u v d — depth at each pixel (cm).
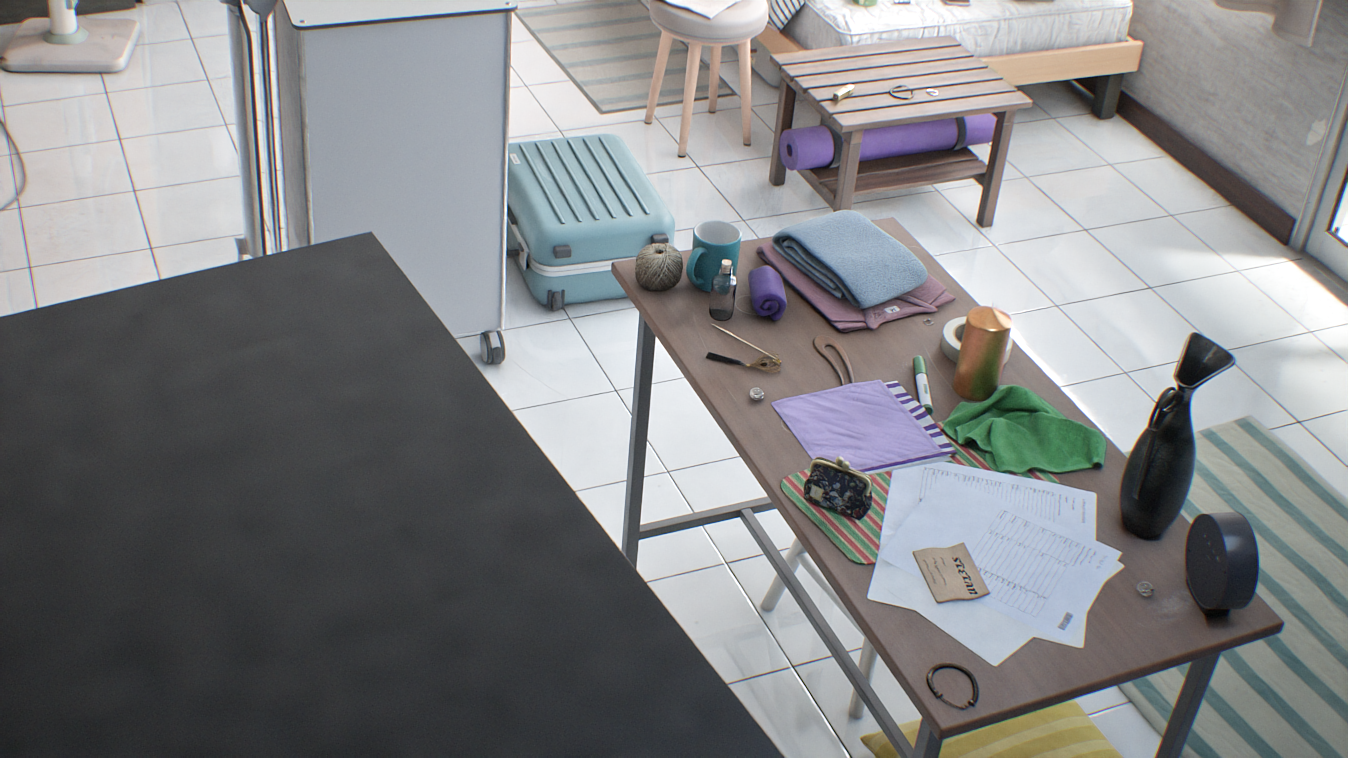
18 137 447.1
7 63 476.6
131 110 463.8
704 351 258.6
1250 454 368.4
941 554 222.5
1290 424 380.2
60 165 436.1
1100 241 442.4
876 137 430.0
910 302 272.8
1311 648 318.4
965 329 248.9
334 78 323.1
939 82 426.9
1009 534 227.5
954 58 441.2
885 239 276.7
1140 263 434.6
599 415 364.2
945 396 253.5
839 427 244.5
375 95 328.4
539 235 384.4
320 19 315.3
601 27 529.2
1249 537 210.9
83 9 512.4
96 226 412.5
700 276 270.9
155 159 441.9
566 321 392.8
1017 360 262.8
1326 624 324.3
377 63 324.4
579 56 510.3
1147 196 465.3
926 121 436.0
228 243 410.2
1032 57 473.8
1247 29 447.9
